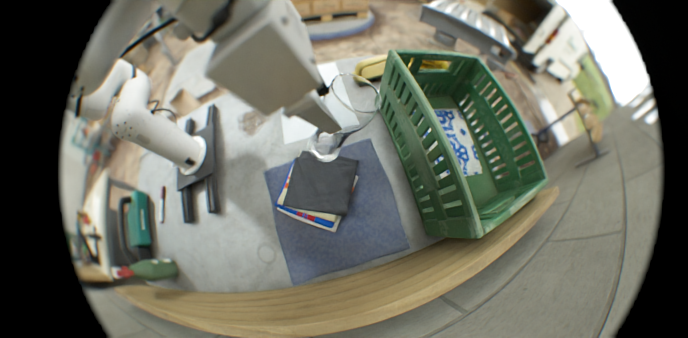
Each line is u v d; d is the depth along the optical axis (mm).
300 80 106
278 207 383
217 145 425
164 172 374
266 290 325
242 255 345
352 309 186
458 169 238
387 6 2290
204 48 1635
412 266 291
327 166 416
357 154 447
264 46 70
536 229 281
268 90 103
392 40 1840
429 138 293
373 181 429
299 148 441
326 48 1690
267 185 404
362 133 468
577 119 2361
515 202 240
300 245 370
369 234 391
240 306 217
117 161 951
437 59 348
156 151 214
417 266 281
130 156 1048
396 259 375
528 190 259
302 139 450
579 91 4006
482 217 279
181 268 293
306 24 1741
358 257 372
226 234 355
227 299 250
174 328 123
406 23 2074
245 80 85
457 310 191
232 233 358
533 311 91
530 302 109
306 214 381
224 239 350
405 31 1967
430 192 332
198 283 292
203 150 365
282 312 199
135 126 128
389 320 235
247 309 206
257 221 376
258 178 408
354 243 382
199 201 369
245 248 352
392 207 413
